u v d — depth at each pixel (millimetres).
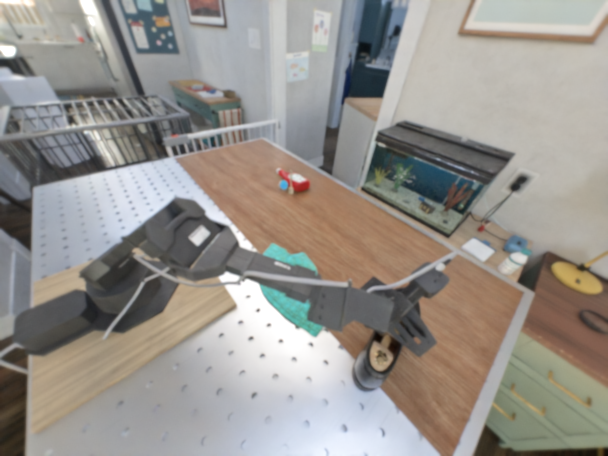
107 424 393
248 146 1332
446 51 982
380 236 808
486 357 518
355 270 684
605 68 712
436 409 439
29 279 1529
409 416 428
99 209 820
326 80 2412
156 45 2649
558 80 790
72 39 4909
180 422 401
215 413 413
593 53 716
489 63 899
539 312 763
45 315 459
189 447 378
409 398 449
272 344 510
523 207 1009
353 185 2367
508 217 1067
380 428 417
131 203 858
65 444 372
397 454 388
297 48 2001
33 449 365
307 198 960
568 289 845
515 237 967
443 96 1058
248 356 488
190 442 383
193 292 578
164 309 538
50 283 571
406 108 1202
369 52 6052
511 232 1014
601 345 690
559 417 778
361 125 2056
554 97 812
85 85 5016
